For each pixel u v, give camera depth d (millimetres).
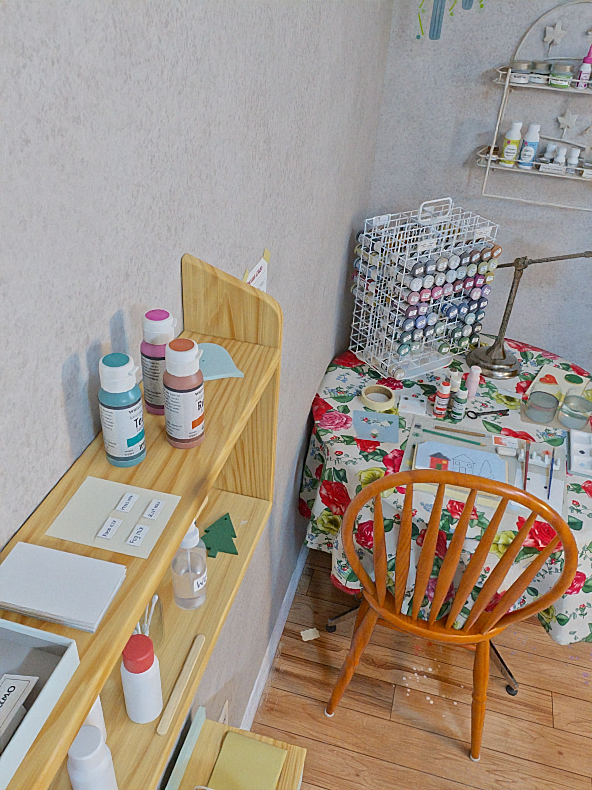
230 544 835
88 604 462
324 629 2152
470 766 1828
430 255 1795
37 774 380
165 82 621
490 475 1644
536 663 2097
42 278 493
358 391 1938
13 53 415
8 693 408
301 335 1522
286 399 1501
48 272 498
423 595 1582
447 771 1814
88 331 574
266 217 1044
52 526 530
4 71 410
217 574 802
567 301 2205
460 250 1824
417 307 1827
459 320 2002
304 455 1935
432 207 1952
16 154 436
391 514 1590
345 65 1398
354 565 1606
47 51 446
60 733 400
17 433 501
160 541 525
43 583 473
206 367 718
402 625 1658
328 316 1852
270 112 955
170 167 668
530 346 2201
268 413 827
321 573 2334
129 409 557
